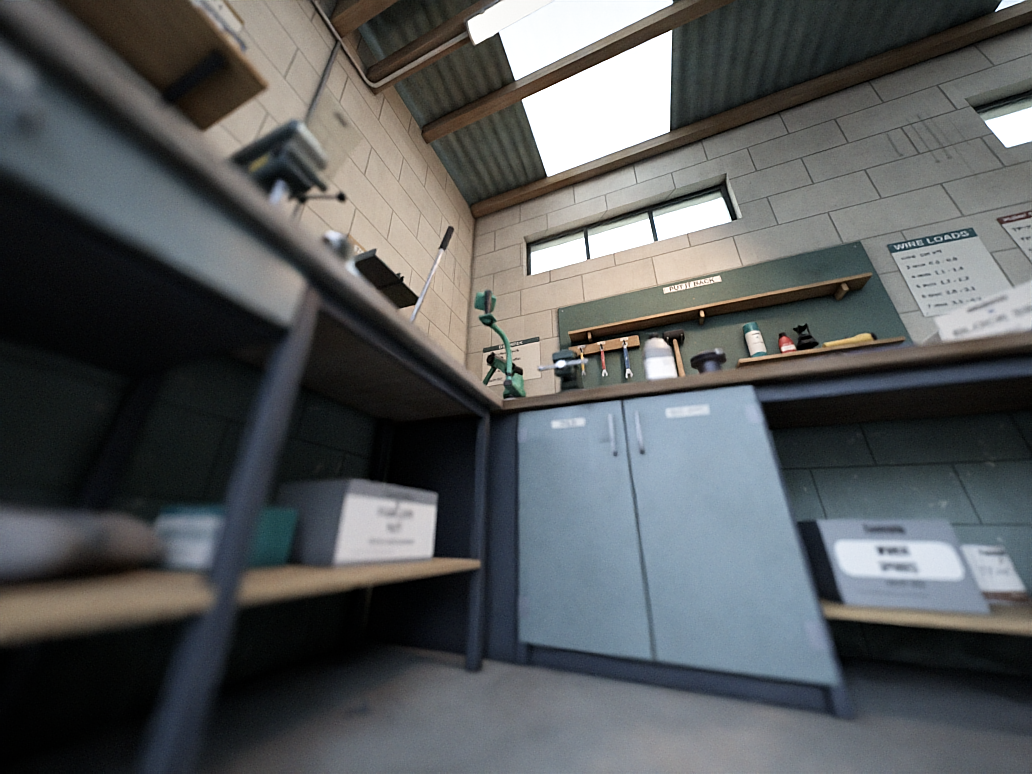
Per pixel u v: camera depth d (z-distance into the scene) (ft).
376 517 3.083
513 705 2.837
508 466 4.648
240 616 3.287
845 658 4.190
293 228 2.113
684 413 3.980
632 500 3.856
